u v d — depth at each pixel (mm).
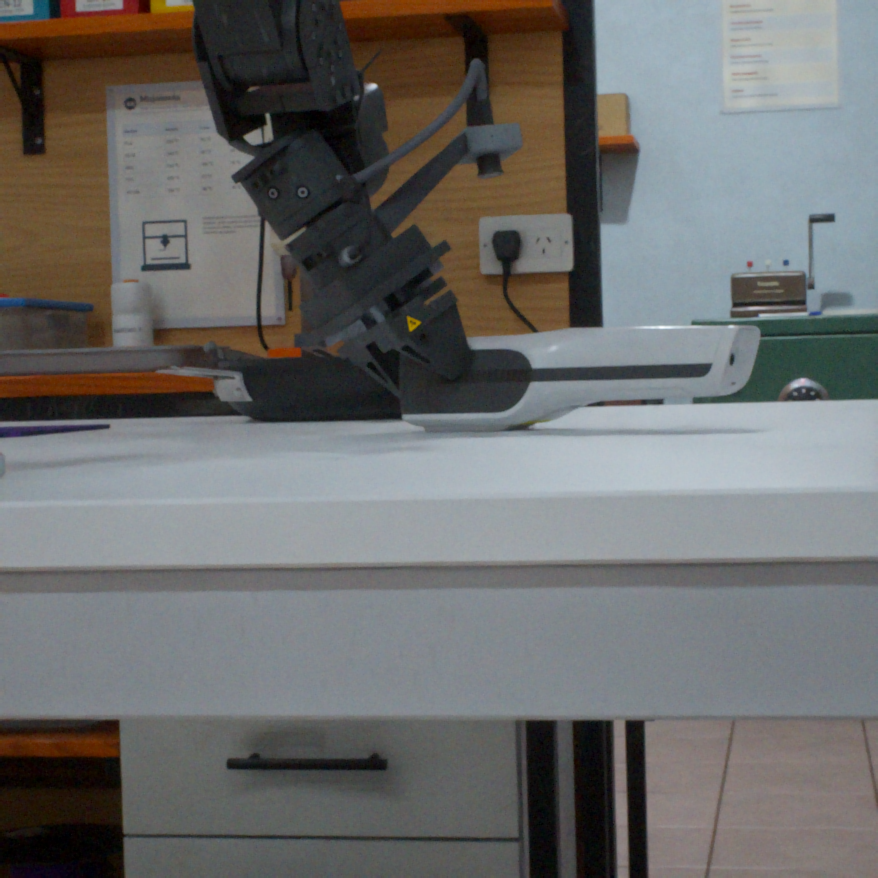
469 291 2603
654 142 5351
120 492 663
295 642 623
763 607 598
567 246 2550
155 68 2663
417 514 605
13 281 2708
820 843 3545
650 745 4508
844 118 5264
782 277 5071
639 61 5349
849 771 4159
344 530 609
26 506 626
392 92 2610
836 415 1353
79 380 2118
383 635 618
